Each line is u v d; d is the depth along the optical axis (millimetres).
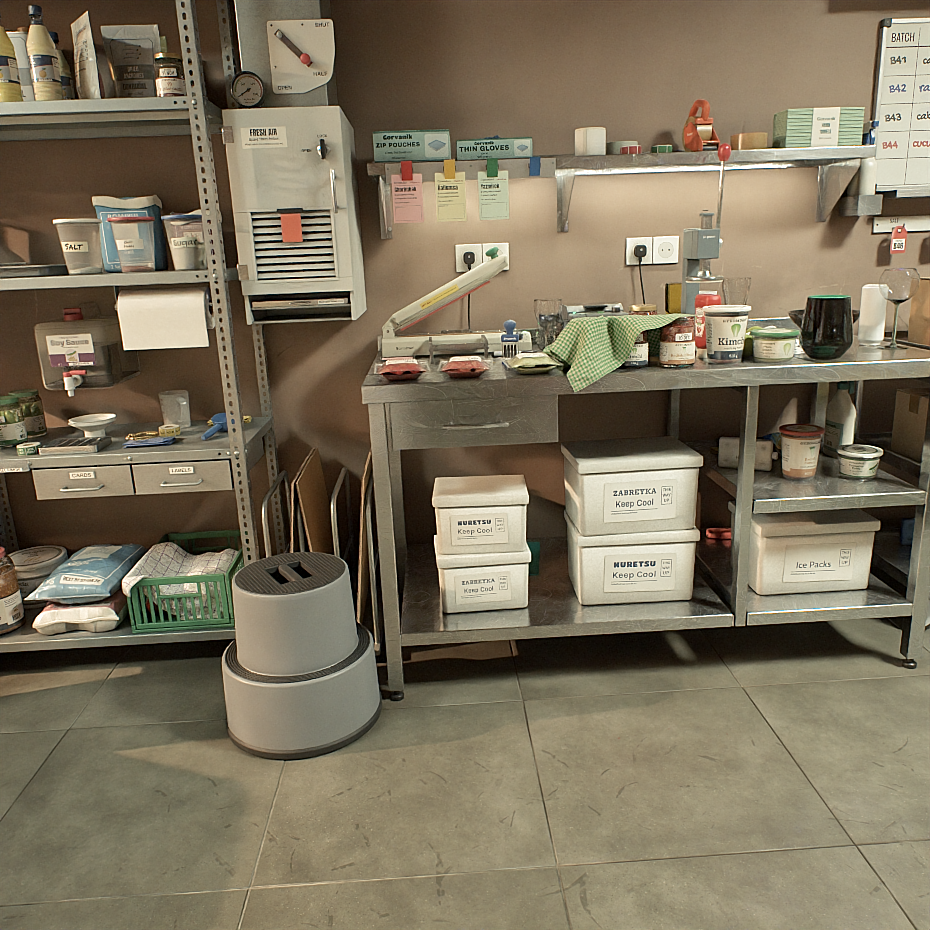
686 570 2215
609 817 1697
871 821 1655
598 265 2581
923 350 2114
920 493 2086
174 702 2206
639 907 1464
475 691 2201
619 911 1457
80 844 1680
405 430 1987
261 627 1904
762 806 1711
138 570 2391
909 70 2458
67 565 2441
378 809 1749
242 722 1951
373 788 1819
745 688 2162
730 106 2475
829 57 2453
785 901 1464
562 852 1604
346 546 2789
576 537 2187
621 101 2455
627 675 2251
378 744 1981
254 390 2629
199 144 2002
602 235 2557
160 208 2375
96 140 2407
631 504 2152
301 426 2669
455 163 2238
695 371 1955
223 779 1871
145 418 2635
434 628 2139
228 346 2136
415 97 2422
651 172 2514
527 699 2152
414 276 2560
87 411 2619
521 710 2102
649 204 2539
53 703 2225
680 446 2236
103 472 2209
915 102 2484
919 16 2435
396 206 2260
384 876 1561
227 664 1986
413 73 2404
